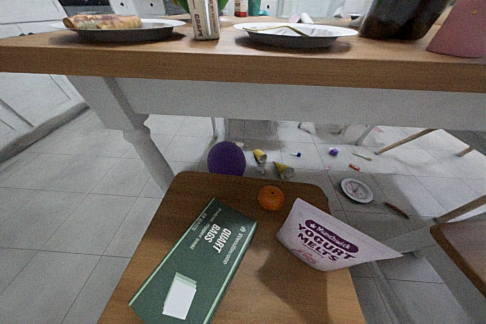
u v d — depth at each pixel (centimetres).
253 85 24.5
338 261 20.2
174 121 141.7
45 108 115.8
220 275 22.2
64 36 21.9
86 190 88.5
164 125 136.8
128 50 16.6
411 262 66.4
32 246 68.0
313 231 20.2
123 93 27.0
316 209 18.5
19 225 74.2
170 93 26.4
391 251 15.5
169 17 54.0
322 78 17.4
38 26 108.8
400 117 27.0
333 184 94.8
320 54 16.8
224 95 26.1
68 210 79.9
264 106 27.1
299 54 16.6
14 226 73.8
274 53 16.7
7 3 95.1
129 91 26.7
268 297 24.3
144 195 87.0
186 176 41.0
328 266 22.7
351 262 19.3
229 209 29.4
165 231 31.0
